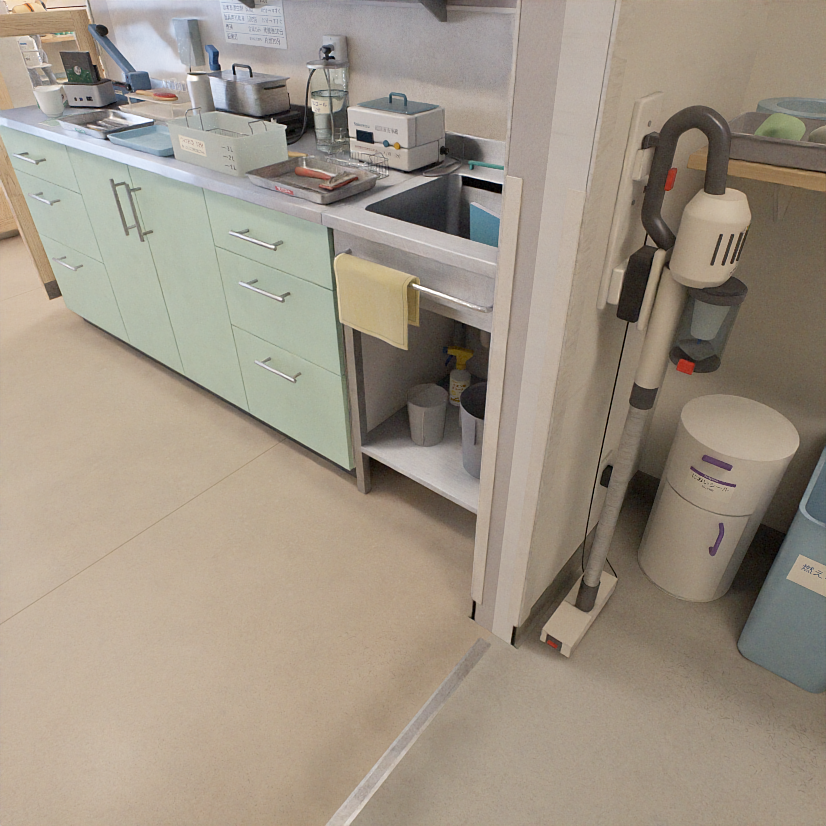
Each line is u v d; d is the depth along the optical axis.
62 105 2.122
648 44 0.802
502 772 1.238
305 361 1.700
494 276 1.141
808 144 0.902
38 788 1.219
